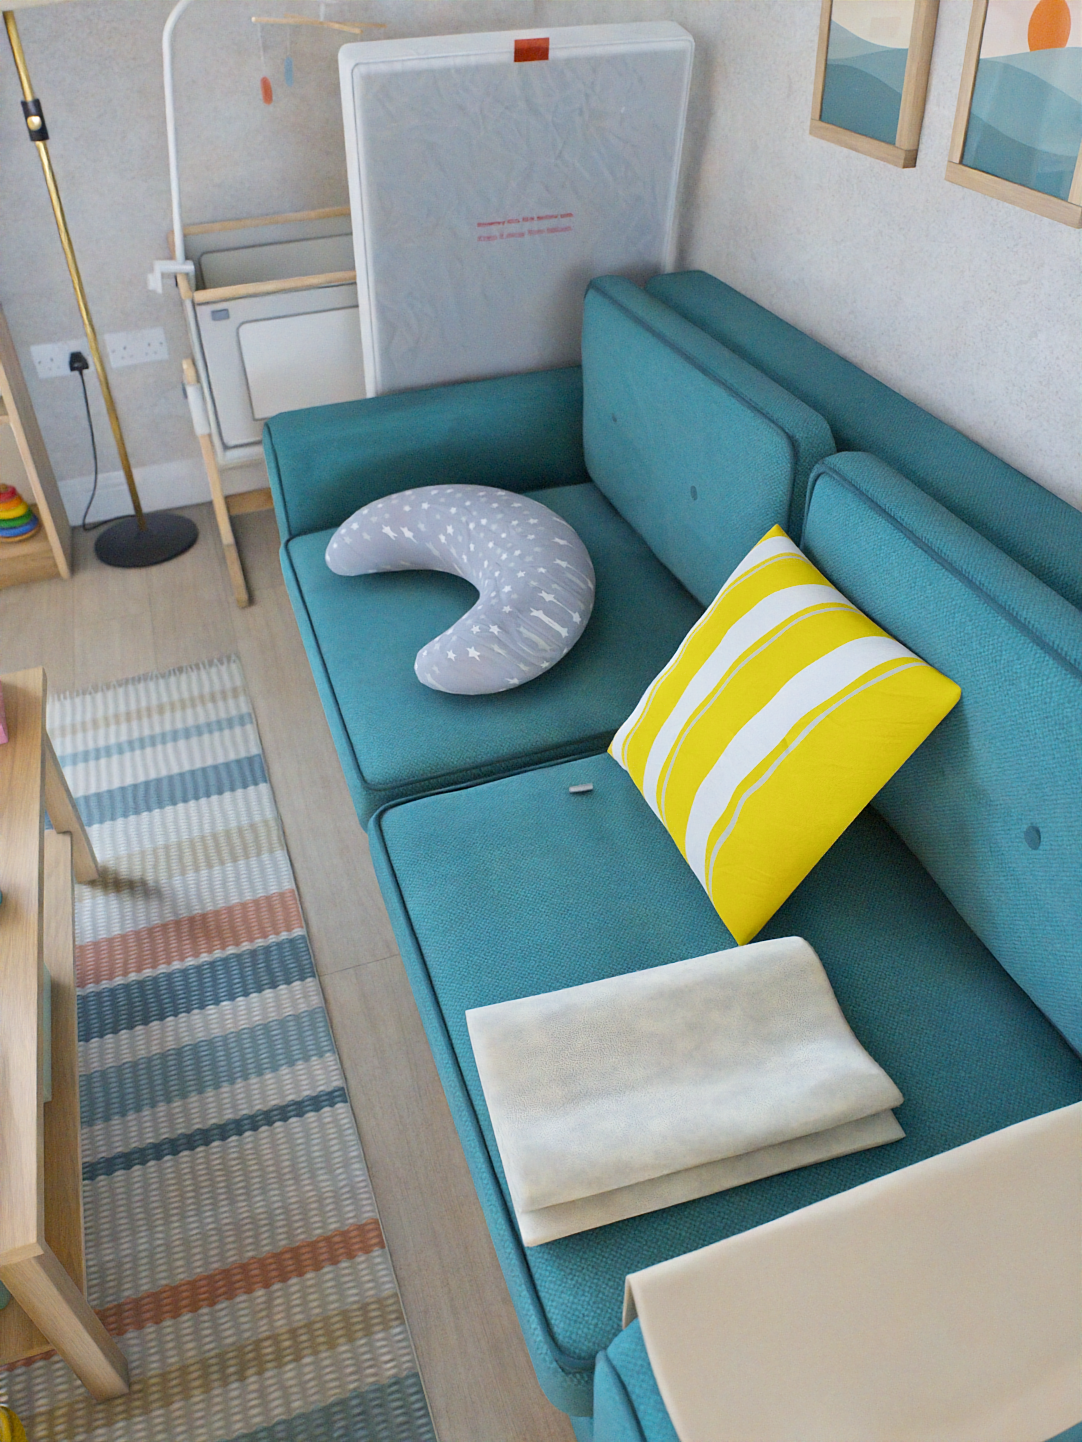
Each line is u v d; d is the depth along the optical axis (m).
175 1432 1.233
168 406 2.886
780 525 1.465
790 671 1.221
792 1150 1.018
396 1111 1.565
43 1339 1.200
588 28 1.806
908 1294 0.769
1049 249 1.268
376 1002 1.715
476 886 1.320
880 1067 1.048
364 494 2.060
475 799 1.442
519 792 1.446
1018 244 1.314
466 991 1.201
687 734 1.303
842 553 1.287
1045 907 1.067
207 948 1.801
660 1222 0.987
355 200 1.856
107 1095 1.587
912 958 1.207
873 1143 1.024
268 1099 1.578
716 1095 1.031
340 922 1.846
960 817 1.182
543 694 1.603
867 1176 1.014
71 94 2.402
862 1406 0.710
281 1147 1.518
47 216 2.529
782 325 1.753
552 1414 1.248
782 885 1.207
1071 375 1.284
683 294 1.888
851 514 1.273
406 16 2.533
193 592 2.681
